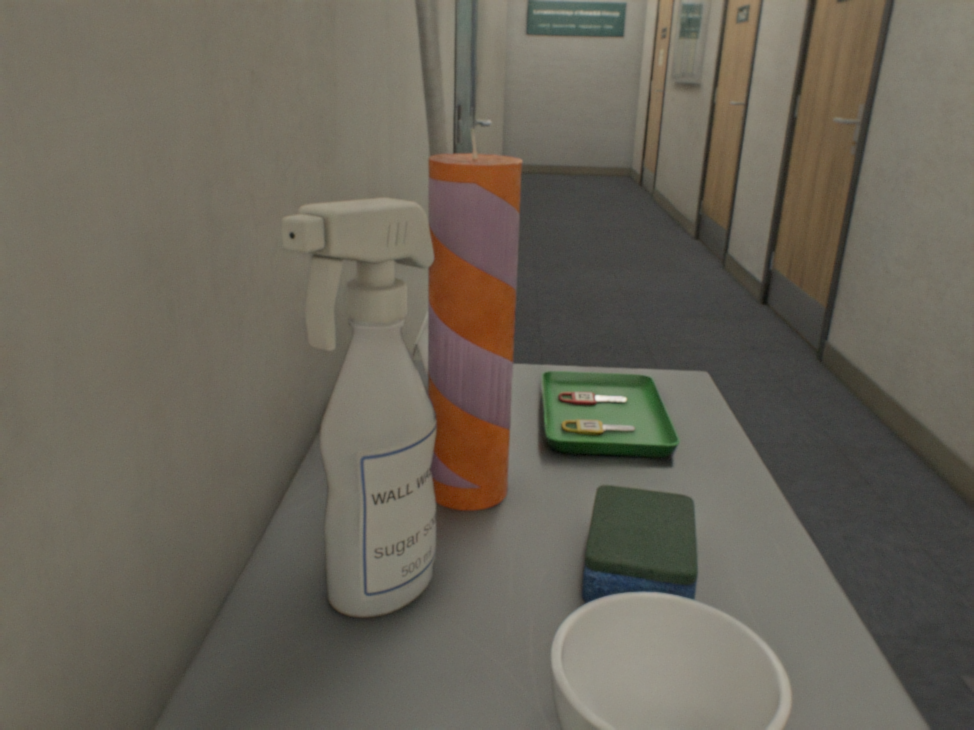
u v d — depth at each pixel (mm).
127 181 356
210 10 443
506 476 583
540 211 7166
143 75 367
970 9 2547
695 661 385
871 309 3127
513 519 561
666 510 517
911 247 2839
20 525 288
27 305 286
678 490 607
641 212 7259
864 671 429
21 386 285
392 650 433
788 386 3289
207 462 463
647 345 3732
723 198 5442
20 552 288
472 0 2644
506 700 401
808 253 3847
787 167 4183
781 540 547
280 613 460
